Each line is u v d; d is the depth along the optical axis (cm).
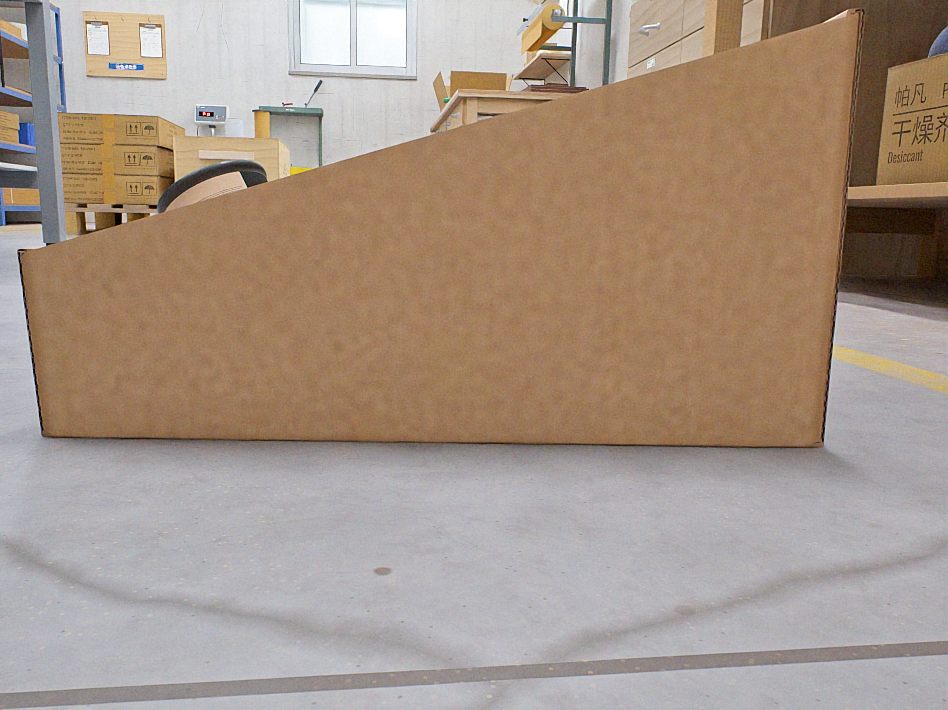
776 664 22.7
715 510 34.7
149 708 20.2
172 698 20.6
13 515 32.5
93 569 27.8
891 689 21.6
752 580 28.0
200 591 26.4
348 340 42.5
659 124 40.8
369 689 21.2
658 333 43.0
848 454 43.4
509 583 27.4
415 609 25.5
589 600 26.3
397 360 42.8
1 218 479.4
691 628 24.6
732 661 22.8
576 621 24.9
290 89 609.1
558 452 42.7
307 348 42.6
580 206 41.5
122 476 37.5
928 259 183.4
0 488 35.6
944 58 116.7
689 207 41.7
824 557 30.0
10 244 256.2
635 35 265.5
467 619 24.9
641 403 43.7
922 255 185.3
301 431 43.6
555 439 44.0
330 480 37.5
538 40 472.5
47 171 224.7
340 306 42.1
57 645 23.0
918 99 122.1
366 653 22.9
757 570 28.8
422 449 42.8
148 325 42.2
